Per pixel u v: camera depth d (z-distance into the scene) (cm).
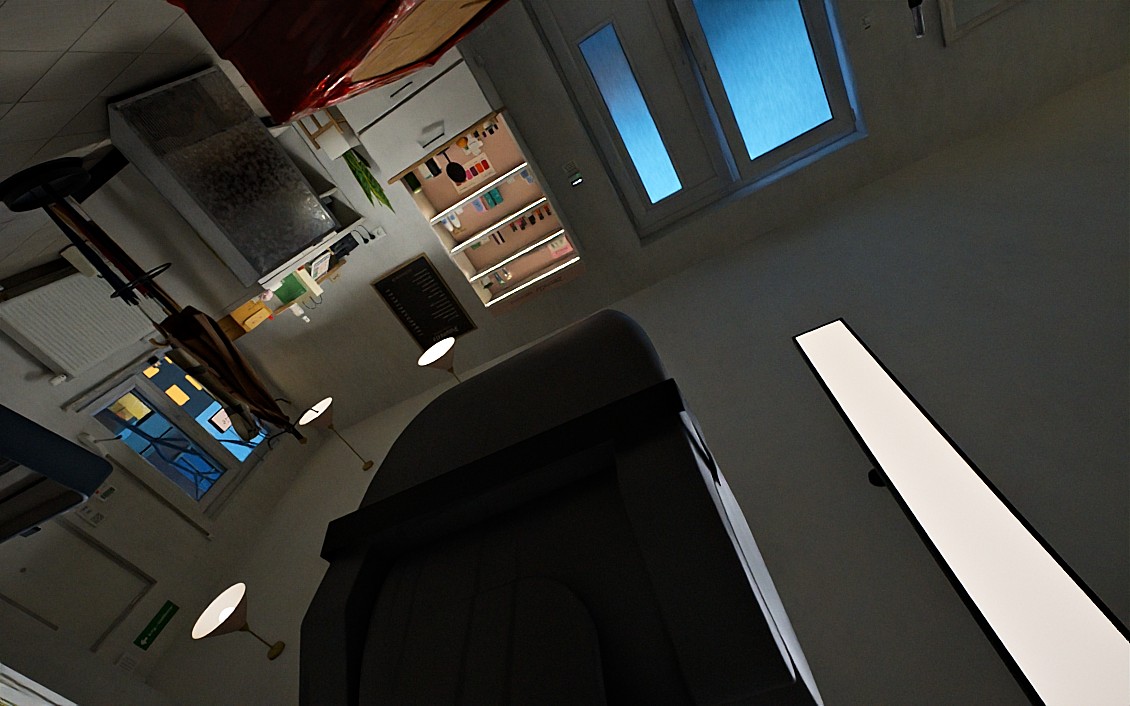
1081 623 81.2
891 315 242.1
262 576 359.1
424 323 450.7
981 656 128.1
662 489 7.8
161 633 344.8
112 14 158.1
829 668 142.0
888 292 256.5
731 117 353.8
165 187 234.2
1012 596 88.1
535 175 352.0
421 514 10.0
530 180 367.8
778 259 341.2
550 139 363.5
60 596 311.1
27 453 96.1
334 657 9.0
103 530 339.2
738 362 274.3
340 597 9.7
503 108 343.6
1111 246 209.0
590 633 7.0
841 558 164.1
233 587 276.0
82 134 218.7
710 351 296.3
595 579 7.7
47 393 342.3
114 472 357.4
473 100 317.3
